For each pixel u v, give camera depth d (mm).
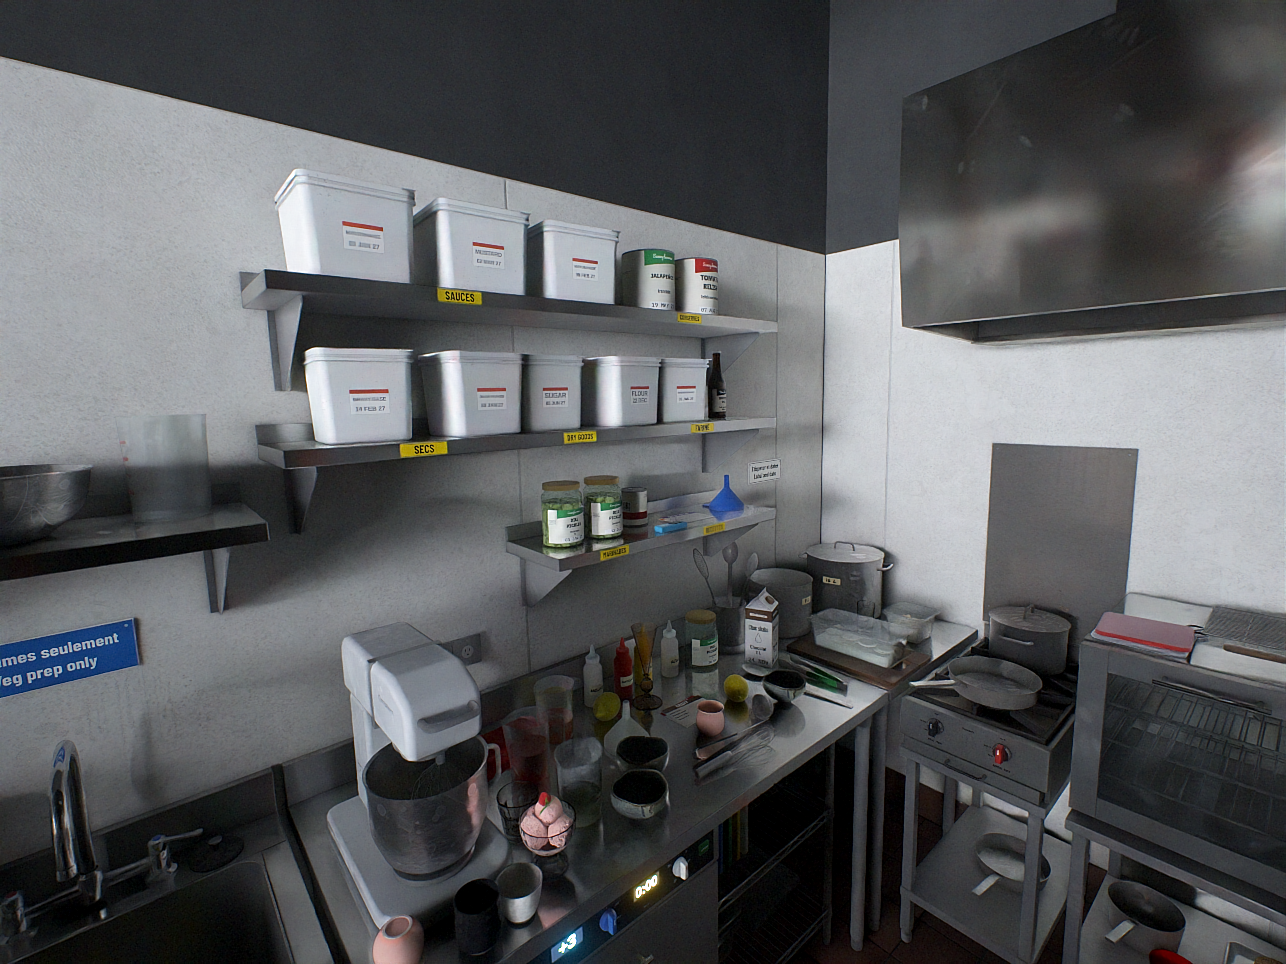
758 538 2485
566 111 1723
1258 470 1685
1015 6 2005
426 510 1553
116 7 1094
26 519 886
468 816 1091
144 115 1132
